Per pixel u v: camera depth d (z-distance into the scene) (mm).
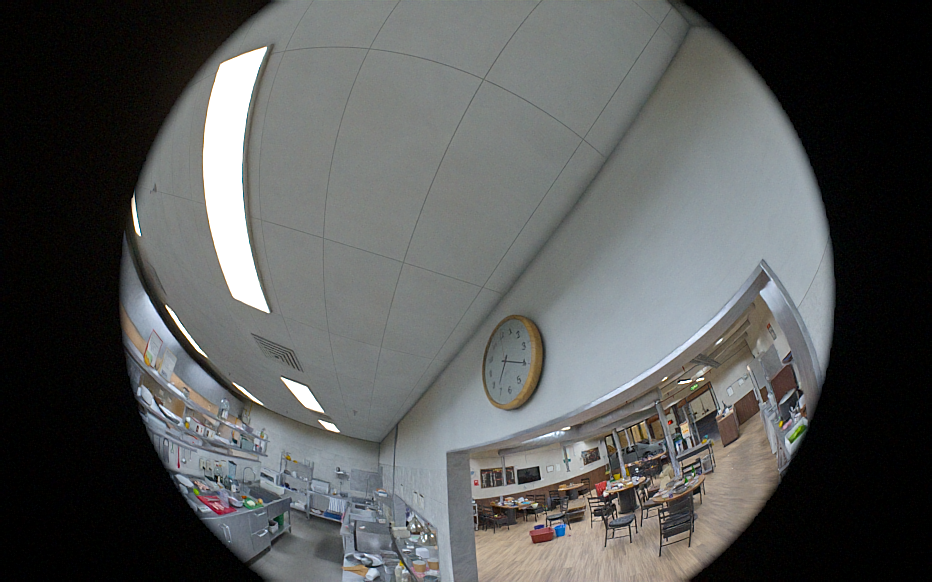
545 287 636
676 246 283
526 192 568
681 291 263
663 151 305
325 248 639
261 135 308
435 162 495
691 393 4982
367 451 4349
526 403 553
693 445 3873
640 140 368
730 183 162
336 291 785
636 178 385
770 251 99
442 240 667
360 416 2339
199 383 1397
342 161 452
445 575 423
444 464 886
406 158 478
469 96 377
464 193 564
